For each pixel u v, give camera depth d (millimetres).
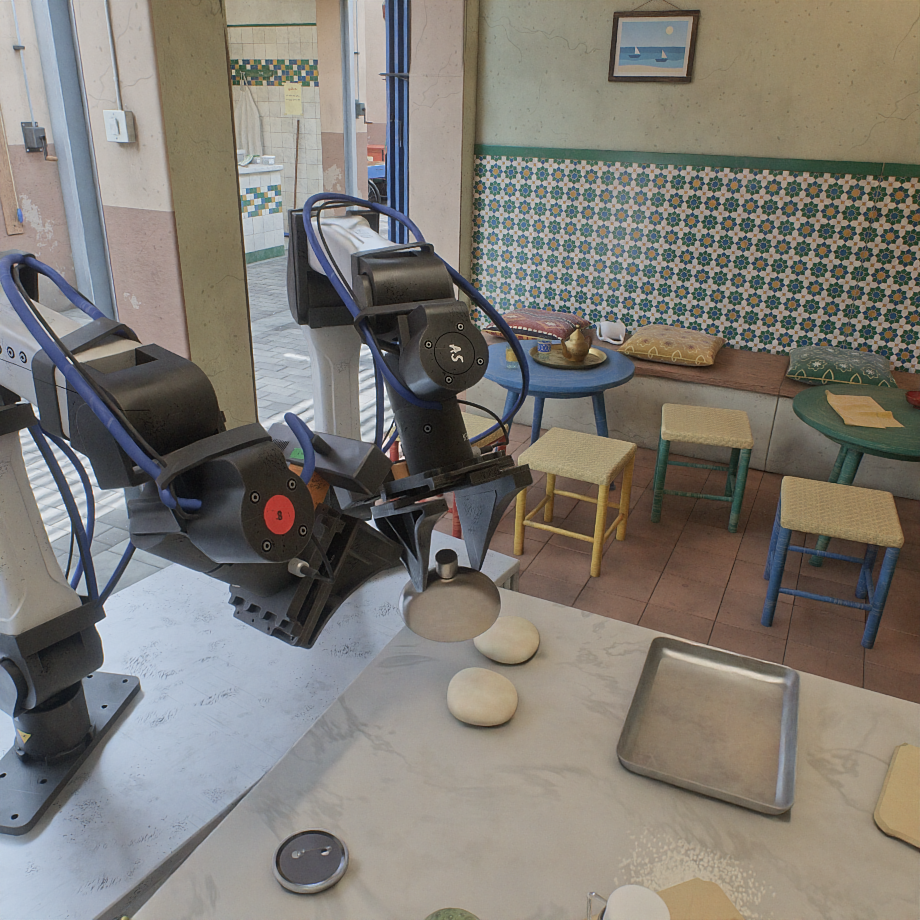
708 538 2840
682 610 2428
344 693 803
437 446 668
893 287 3367
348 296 665
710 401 3374
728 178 3495
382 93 11883
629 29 3464
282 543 480
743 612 2426
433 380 603
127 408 479
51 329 495
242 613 597
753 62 3312
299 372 4463
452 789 694
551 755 733
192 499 479
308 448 536
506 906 594
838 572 2650
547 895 603
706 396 3374
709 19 3327
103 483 503
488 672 798
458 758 727
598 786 701
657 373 3411
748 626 2361
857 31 3125
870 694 820
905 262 3317
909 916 594
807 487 2396
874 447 2424
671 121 3524
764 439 3332
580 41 3571
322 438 599
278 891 601
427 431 668
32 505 684
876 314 3430
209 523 475
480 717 750
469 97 3797
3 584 671
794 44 3229
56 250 5464
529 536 2824
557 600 2463
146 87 2177
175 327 2438
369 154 11506
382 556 644
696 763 725
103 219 2423
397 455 2787
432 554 1129
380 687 813
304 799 681
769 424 3302
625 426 3579
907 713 795
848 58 3167
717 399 3359
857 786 708
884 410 2673
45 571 692
